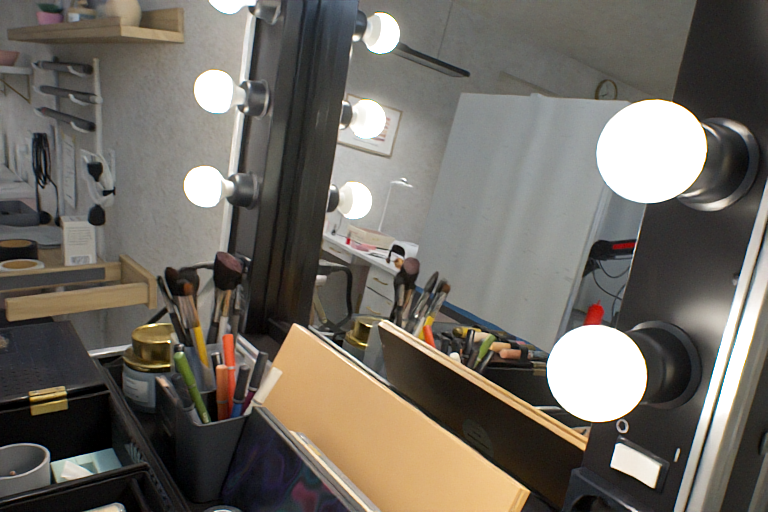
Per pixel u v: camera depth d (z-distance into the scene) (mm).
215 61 1121
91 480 535
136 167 1508
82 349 751
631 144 277
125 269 1585
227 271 640
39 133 2124
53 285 1518
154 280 1460
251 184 760
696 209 331
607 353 296
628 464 355
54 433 655
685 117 276
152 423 684
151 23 1311
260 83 744
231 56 1071
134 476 550
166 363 697
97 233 1832
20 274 1468
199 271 1268
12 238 1857
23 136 2561
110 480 539
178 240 1341
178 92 1265
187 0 1189
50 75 2100
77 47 1811
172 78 1282
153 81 1367
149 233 1480
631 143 277
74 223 1619
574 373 298
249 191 758
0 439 627
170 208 1359
